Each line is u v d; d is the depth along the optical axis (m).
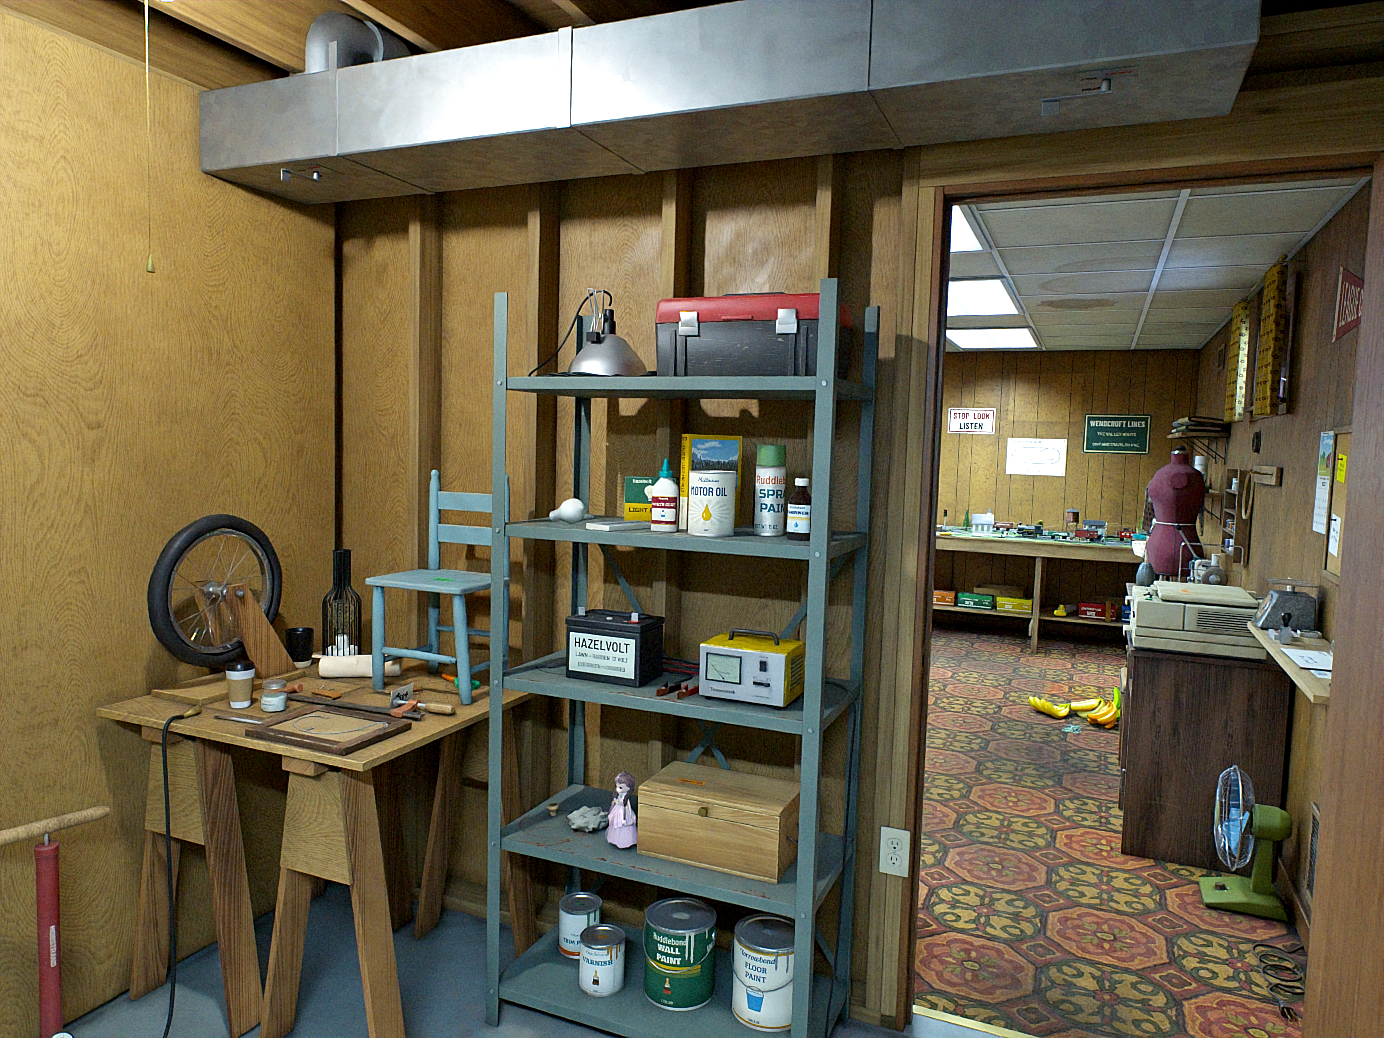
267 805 2.747
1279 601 2.852
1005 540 6.632
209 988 2.405
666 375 2.103
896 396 2.214
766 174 2.418
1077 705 5.084
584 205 2.633
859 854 2.430
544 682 2.178
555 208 2.640
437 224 2.803
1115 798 3.907
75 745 2.211
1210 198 2.859
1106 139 2.005
